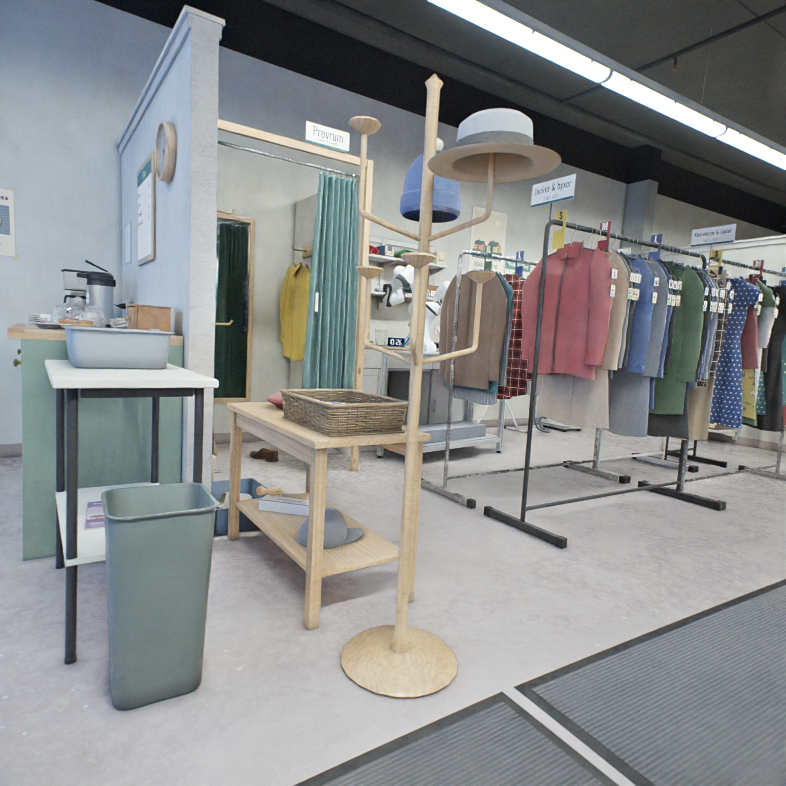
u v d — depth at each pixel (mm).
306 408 1890
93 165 3796
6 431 3703
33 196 3635
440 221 1756
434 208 1583
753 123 6066
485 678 1562
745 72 5002
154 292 2941
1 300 3606
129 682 1350
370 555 1936
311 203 4342
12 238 3598
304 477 3595
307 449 1776
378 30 4237
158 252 2834
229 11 4164
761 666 1713
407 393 5053
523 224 6087
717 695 1552
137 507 1524
